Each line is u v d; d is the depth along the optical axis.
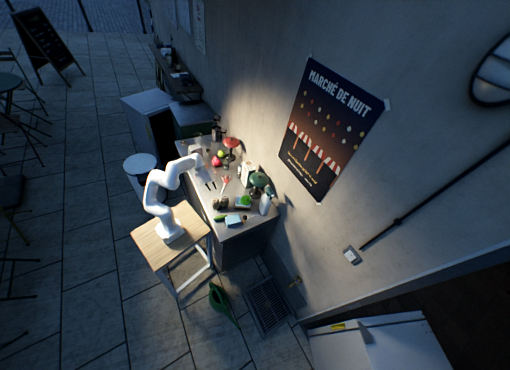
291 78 1.001
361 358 1.097
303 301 1.568
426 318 2.021
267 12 1.014
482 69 0.419
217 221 1.378
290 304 1.813
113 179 2.502
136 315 1.661
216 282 1.923
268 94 1.207
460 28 0.472
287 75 1.019
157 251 1.235
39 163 2.479
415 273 0.737
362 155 0.785
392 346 1.097
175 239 1.303
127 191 2.423
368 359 1.046
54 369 1.392
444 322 2.026
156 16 3.249
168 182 1.055
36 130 2.658
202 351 1.581
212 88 1.993
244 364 1.572
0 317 1.520
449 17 0.482
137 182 1.994
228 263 1.725
